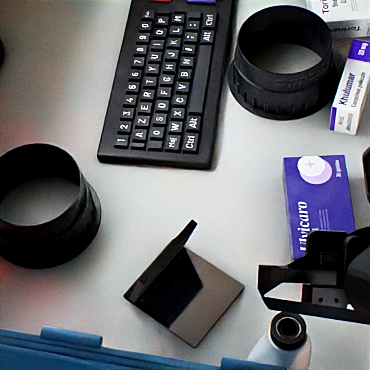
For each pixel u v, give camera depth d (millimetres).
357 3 1049
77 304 910
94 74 1078
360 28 1048
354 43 1002
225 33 1073
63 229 913
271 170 971
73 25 1127
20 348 668
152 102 1028
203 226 943
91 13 1135
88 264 934
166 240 939
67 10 1143
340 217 893
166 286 906
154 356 649
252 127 1006
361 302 633
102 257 937
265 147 989
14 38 1127
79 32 1119
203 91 1022
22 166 980
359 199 938
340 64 1041
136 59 1061
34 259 937
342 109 956
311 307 635
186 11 1101
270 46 1069
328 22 1040
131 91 1035
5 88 1082
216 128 1003
